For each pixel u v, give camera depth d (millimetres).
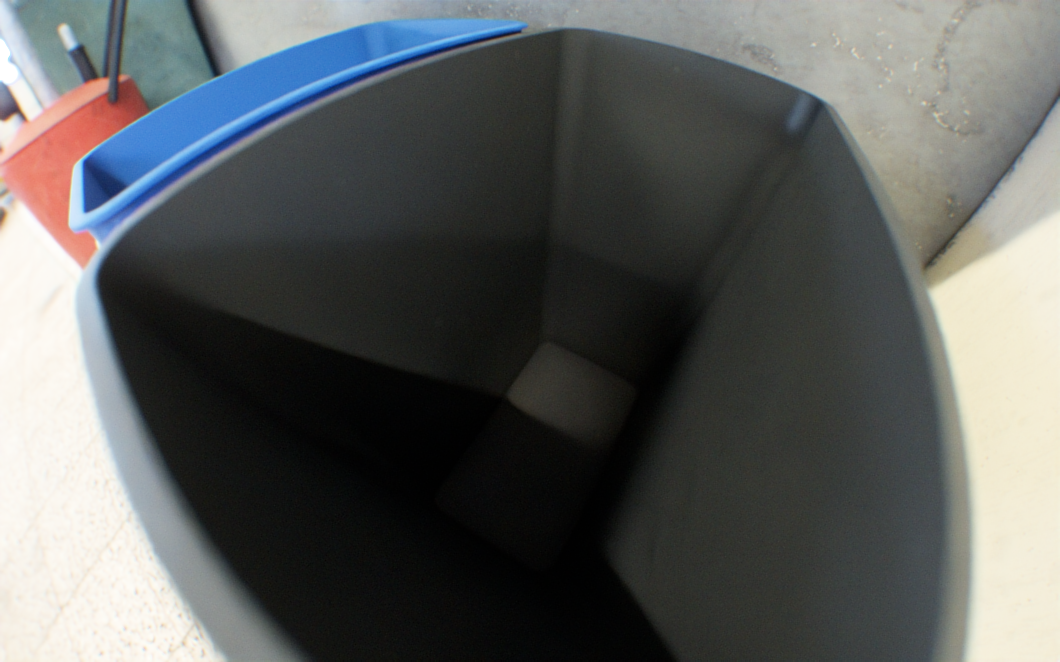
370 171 186
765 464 117
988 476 117
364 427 288
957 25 114
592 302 556
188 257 115
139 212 92
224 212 122
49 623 239
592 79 315
